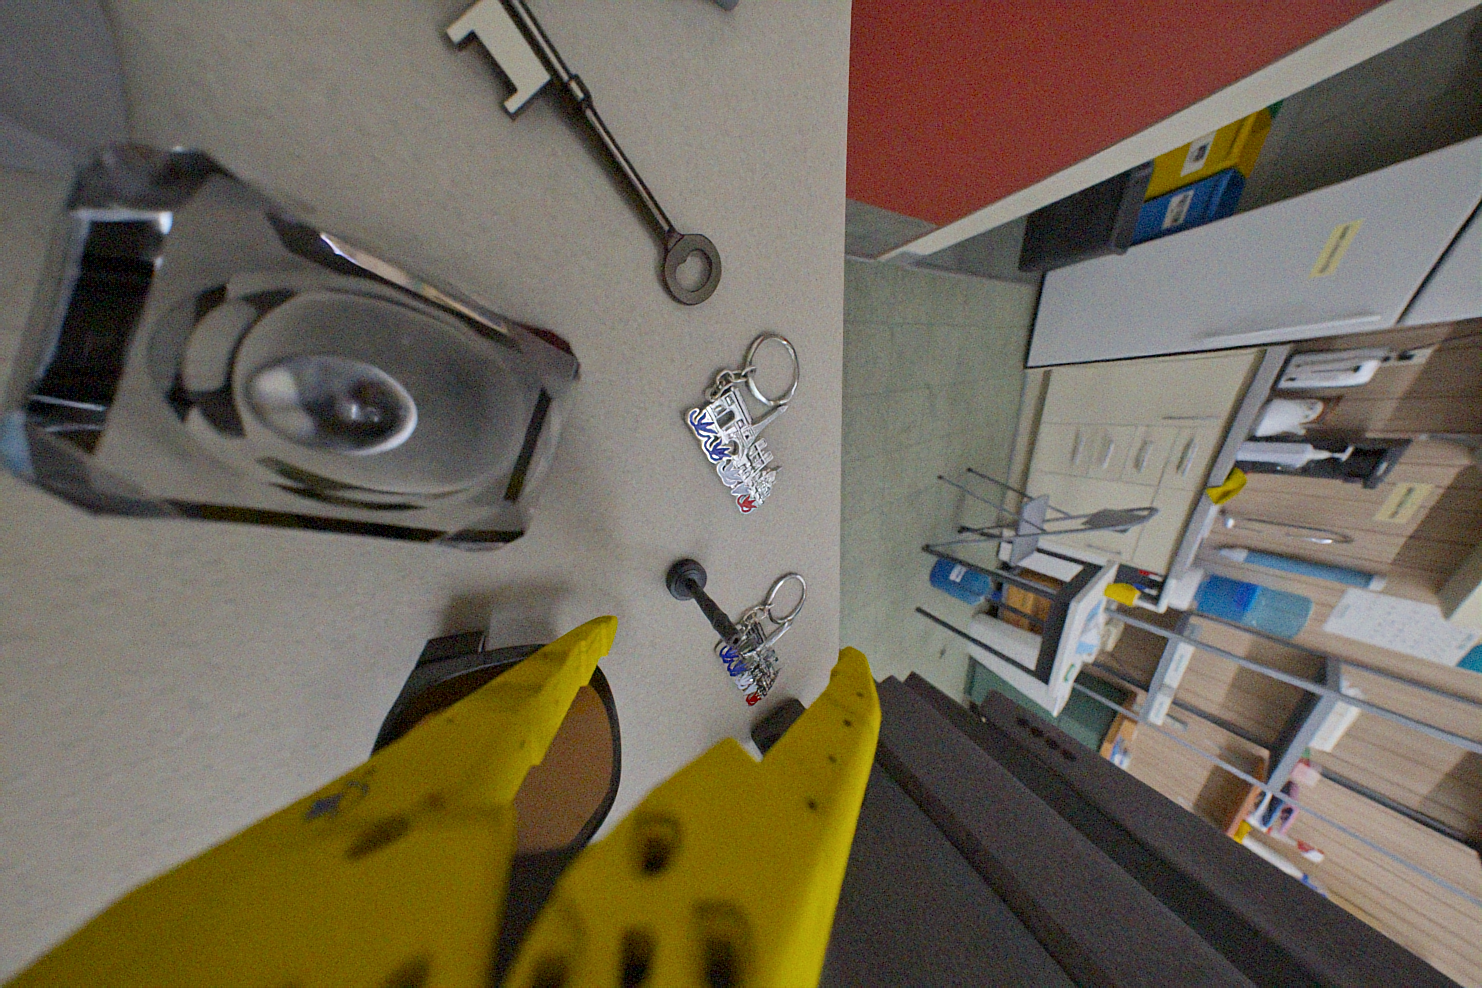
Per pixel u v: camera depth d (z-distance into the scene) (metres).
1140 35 0.543
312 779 0.093
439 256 0.082
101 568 0.070
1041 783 0.473
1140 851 0.402
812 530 0.178
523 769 0.068
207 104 0.065
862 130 0.644
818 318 0.147
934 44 0.502
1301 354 1.587
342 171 0.072
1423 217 1.280
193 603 0.076
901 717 0.526
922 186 0.852
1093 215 1.629
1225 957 0.360
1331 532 1.798
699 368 0.123
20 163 0.058
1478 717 1.740
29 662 0.069
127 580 0.071
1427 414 1.633
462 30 0.073
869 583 1.861
